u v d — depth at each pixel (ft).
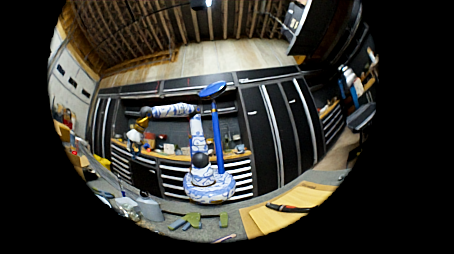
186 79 5.477
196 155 1.437
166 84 5.359
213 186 0.968
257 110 4.216
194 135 1.687
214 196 0.692
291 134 3.229
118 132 3.985
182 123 5.624
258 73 5.422
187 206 0.535
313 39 4.298
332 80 5.125
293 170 2.024
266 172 2.411
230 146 4.690
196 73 8.146
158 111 1.350
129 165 2.379
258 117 4.017
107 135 3.118
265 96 4.552
